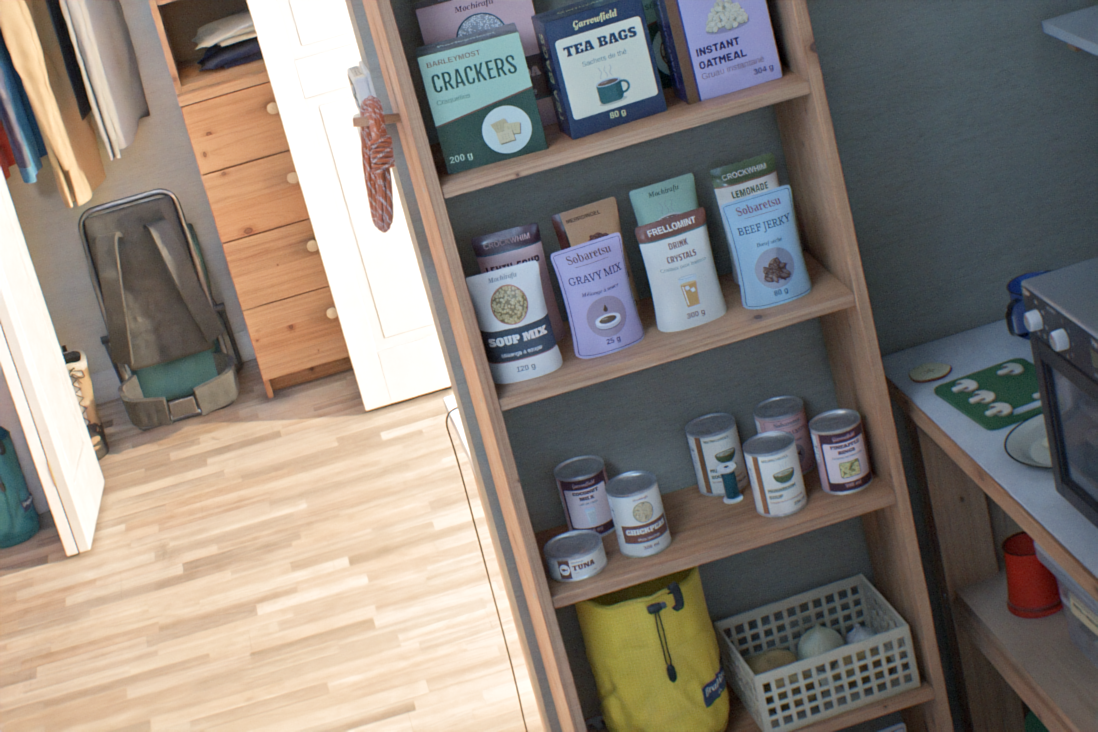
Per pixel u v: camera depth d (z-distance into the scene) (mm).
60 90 6314
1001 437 2993
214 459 6171
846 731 3536
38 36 6234
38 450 5661
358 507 5604
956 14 3241
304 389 6516
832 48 3231
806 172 3146
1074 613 3074
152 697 4896
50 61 6301
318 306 6447
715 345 3070
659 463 3368
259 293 6415
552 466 3348
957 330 3374
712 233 3282
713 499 3303
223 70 6327
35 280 5979
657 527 3178
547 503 3362
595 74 2990
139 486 6122
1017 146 3308
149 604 5369
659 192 3193
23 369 5599
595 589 3145
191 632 5162
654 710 3231
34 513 5966
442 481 5622
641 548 3180
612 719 3275
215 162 6299
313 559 5376
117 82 6248
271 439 6204
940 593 3455
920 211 3315
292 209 6362
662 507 3191
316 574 5291
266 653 4961
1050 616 3245
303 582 5267
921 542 3462
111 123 6130
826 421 3219
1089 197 3345
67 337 6811
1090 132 3317
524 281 3070
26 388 5614
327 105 5951
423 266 3247
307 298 6437
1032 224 3344
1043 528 2721
